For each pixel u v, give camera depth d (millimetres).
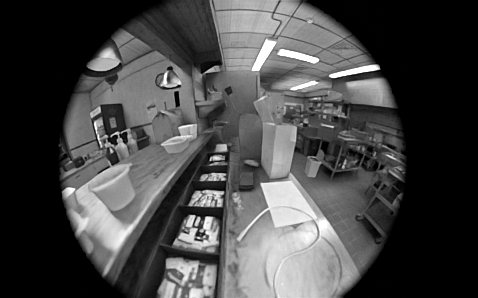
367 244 505
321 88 4157
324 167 2262
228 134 1478
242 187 466
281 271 168
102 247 78
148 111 1961
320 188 1604
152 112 1978
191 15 290
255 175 569
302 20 711
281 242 239
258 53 2076
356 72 1415
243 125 653
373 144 1569
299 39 1216
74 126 1176
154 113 1991
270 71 3286
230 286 149
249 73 1125
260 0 522
